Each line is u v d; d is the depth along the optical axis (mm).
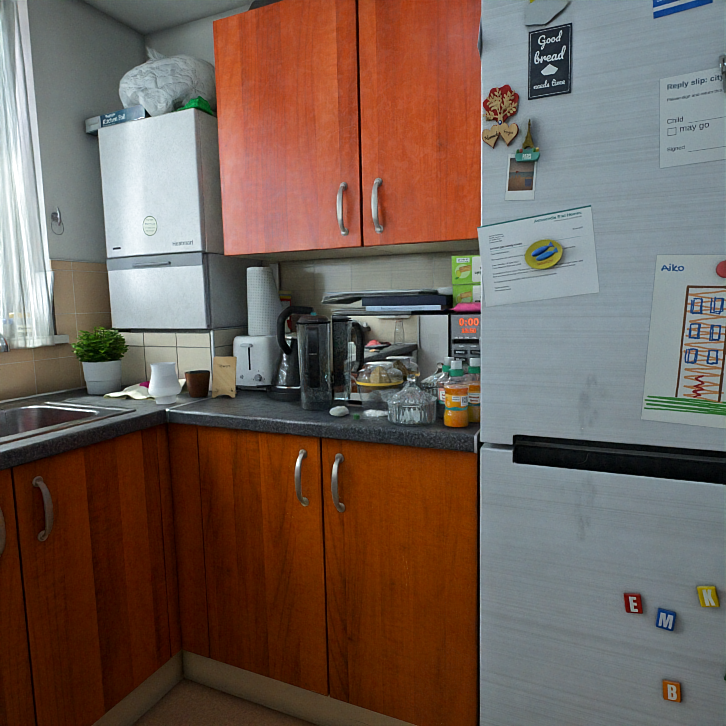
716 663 951
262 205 1613
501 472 1073
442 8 1334
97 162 1942
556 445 1079
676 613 968
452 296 1414
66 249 1838
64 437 1202
